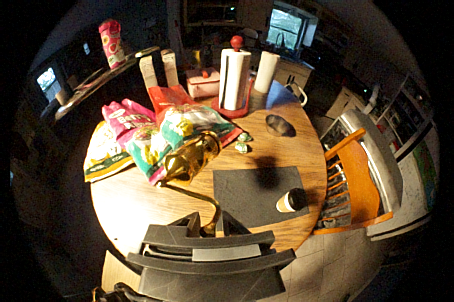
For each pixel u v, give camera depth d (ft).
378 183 0.963
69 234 1.607
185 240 0.203
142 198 1.147
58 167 2.729
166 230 0.220
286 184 1.343
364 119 1.477
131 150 1.116
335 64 4.500
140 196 1.155
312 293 1.679
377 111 3.229
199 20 3.145
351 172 1.157
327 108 5.803
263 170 1.427
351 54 2.750
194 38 3.877
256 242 0.199
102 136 1.178
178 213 1.117
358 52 2.311
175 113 1.188
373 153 1.109
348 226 0.854
